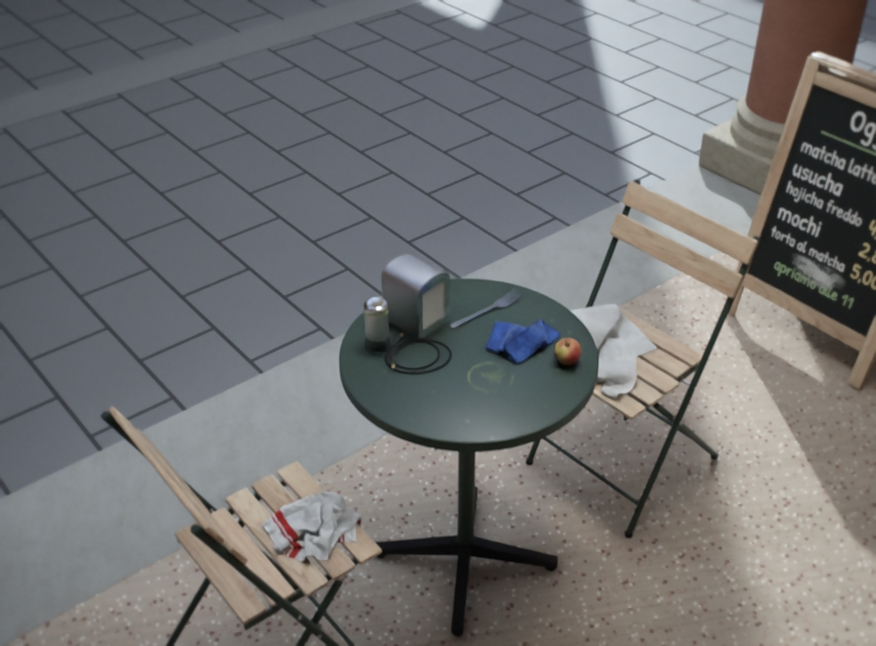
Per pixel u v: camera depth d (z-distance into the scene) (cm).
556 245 413.3
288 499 245.8
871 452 322.5
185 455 321.6
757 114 435.4
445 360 243.1
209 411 337.3
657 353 288.2
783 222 354.4
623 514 302.7
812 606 277.3
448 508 304.5
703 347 363.0
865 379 343.9
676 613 275.5
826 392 344.4
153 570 286.8
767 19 416.1
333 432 329.6
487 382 237.0
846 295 342.2
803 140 343.1
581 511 303.6
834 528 298.5
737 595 280.1
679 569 287.0
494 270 399.7
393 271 245.7
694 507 304.8
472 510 275.7
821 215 343.5
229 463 318.9
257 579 207.5
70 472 316.0
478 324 253.9
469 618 274.3
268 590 211.2
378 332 241.5
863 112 326.1
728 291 270.3
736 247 268.4
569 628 271.9
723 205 436.9
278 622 273.4
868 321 338.3
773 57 418.5
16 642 268.6
